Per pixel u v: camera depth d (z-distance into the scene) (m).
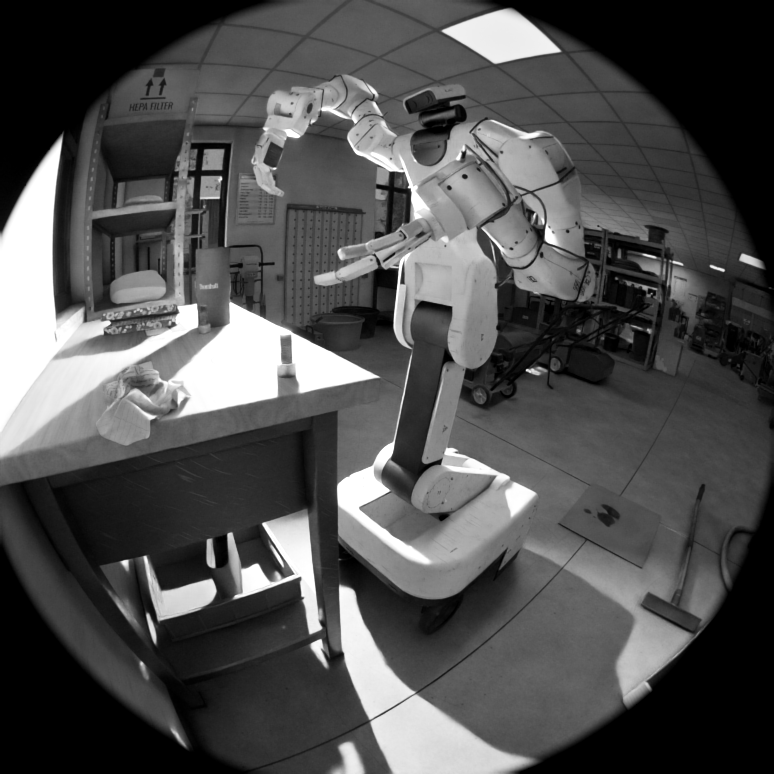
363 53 1.709
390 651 0.907
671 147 1.900
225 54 1.493
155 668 0.493
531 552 1.318
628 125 1.909
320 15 1.187
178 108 0.953
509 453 2.092
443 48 1.555
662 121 1.540
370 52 1.695
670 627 0.788
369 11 1.160
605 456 2.050
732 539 1.106
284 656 0.853
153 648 0.500
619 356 4.585
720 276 7.937
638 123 1.783
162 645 0.620
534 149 0.491
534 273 0.594
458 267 0.731
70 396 0.408
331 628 0.794
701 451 2.051
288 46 1.541
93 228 1.144
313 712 0.677
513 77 1.792
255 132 3.267
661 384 3.692
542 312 5.557
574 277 0.600
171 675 0.525
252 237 3.807
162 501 0.482
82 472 0.352
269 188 0.685
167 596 0.762
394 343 4.395
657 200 3.690
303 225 4.097
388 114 2.989
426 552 0.874
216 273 0.785
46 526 0.318
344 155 4.042
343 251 0.367
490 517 1.006
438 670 0.835
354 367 0.589
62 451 0.295
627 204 4.591
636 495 1.629
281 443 0.588
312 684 0.770
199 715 0.583
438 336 0.822
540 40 1.185
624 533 1.347
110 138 0.945
